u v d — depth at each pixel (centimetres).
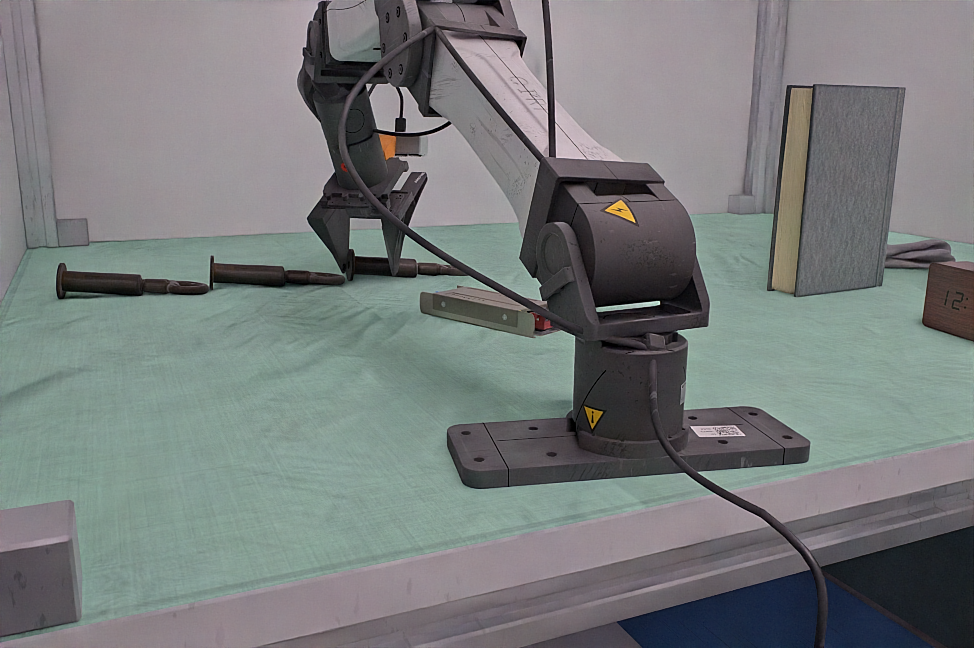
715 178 171.0
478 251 121.7
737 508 45.1
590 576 43.3
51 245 121.3
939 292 78.3
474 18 63.6
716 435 49.3
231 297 89.9
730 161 171.6
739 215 169.5
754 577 48.2
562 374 64.3
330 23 81.7
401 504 42.6
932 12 136.5
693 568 47.2
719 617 153.8
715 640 147.0
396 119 101.6
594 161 48.6
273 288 94.7
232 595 34.6
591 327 44.4
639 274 46.0
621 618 44.8
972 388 61.9
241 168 133.4
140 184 128.0
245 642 35.2
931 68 137.6
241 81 130.6
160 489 44.1
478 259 115.0
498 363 67.0
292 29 132.0
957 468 52.0
